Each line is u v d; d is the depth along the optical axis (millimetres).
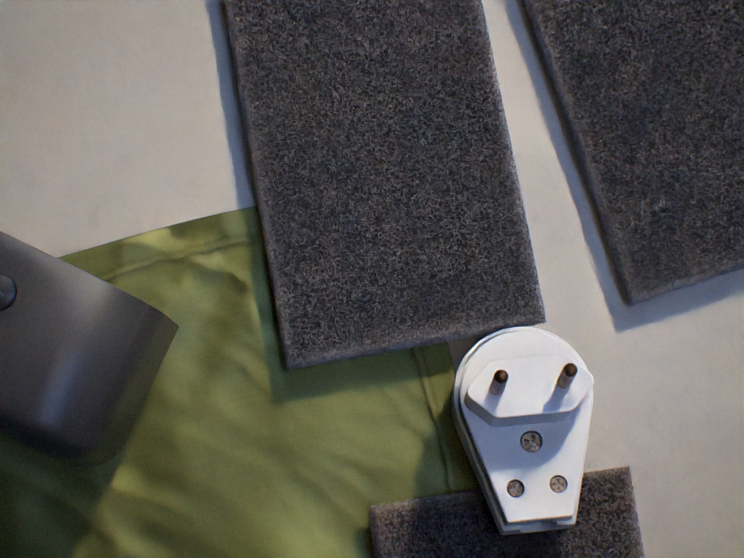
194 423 501
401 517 489
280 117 508
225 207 512
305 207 504
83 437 442
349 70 510
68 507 498
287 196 503
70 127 516
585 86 510
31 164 514
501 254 500
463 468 499
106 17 521
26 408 434
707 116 509
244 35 511
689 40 511
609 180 506
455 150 506
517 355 482
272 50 510
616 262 504
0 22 521
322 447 500
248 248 509
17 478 499
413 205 502
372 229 502
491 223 502
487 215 503
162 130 516
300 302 498
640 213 503
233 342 505
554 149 514
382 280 499
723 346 505
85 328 438
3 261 441
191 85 518
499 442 475
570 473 472
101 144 515
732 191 504
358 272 500
